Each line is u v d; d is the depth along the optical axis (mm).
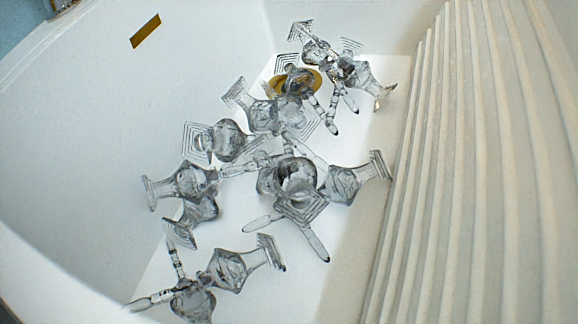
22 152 241
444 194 300
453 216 257
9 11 299
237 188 496
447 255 235
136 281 382
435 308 221
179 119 481
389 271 323
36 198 254
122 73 374
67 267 280
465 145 305
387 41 673
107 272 337
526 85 240
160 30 432
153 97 429
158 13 424
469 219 243
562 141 183
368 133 543
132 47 386
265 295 371
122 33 368
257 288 378
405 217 345
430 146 377
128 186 386
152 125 429
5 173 220
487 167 254
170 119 463
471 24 408
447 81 413
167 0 438
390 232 362
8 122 226
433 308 223
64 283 87
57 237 274
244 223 450
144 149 415
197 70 516
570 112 180
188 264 408
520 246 177
